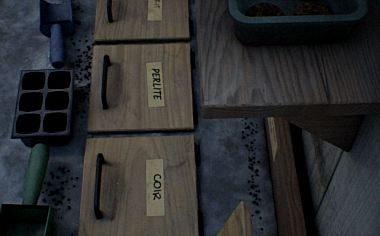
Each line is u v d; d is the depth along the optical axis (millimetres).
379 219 550
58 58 1030
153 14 1130
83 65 1075
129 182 919
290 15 520
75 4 1166
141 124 983
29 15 1149
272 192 922
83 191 911
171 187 914
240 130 990
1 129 994
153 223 879
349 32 496
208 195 920
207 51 502
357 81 482
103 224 879
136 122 985
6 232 866
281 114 481
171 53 1073
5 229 866
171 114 994
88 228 875
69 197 919
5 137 985
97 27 1112
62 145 971
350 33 513
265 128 991
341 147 628
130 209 893
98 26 1113
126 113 996
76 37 1115
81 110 1016
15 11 1156
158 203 898
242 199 915
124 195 906
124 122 985
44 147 917
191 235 868
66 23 1081
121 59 1065
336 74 486
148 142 962
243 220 700
